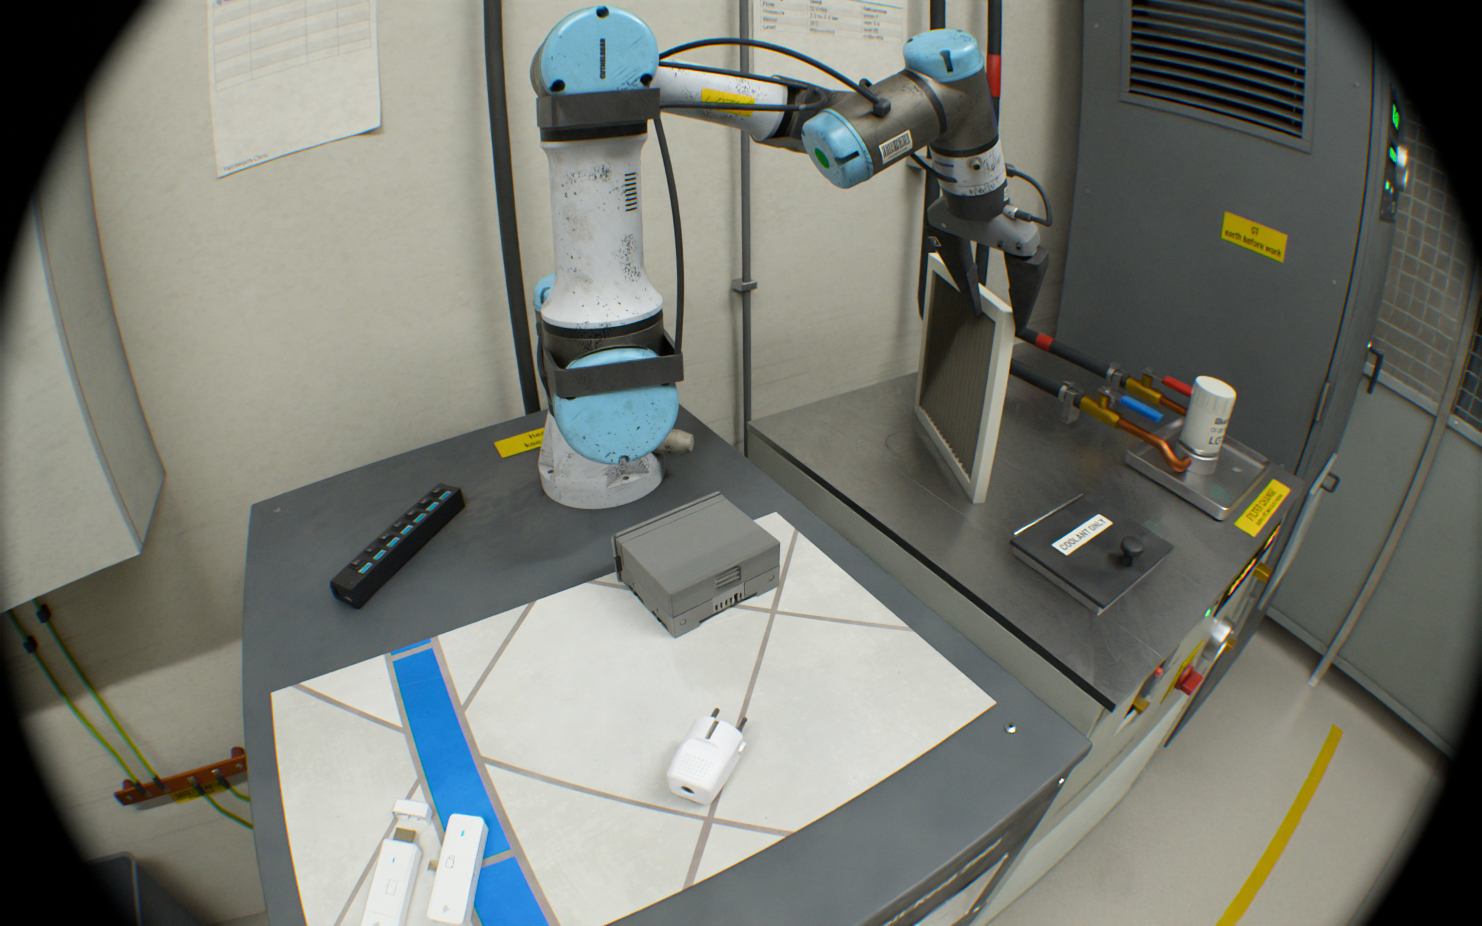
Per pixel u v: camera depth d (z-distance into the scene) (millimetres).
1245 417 1002
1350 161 652
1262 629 1720
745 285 979
